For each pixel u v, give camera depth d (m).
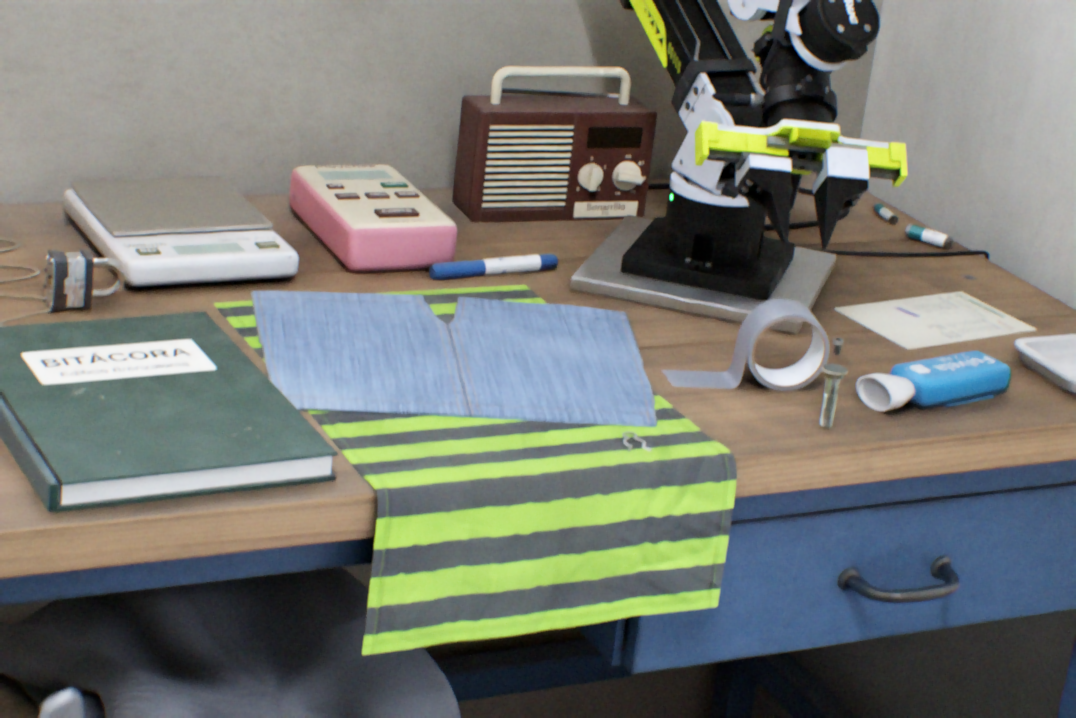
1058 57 2.202
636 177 2.223
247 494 1.562
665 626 1.792
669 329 1.967
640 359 1.882
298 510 1.563
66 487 1.507
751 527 1.791
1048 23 2.212
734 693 2.649
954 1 2.349
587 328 1.937
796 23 1.889
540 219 2.216
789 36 1.922
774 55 1.917
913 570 1.887
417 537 1.605
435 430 1.700
